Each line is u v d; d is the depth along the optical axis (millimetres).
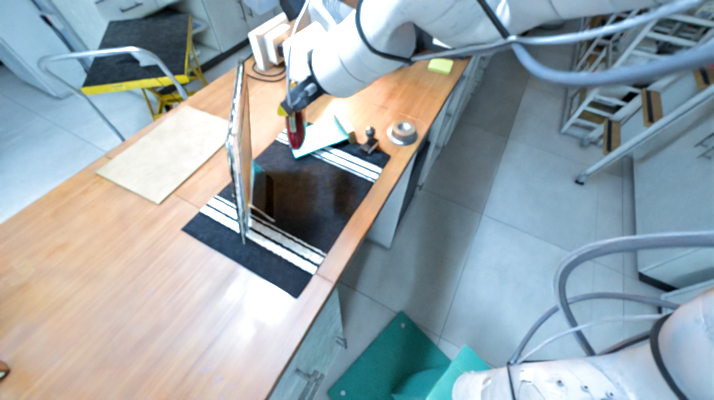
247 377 452
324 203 644
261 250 574
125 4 1771
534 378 293
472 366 560
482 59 1485
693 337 166
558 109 2352
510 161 1990
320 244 585
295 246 581
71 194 641
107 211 619
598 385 270
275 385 460
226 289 531
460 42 235
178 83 1313
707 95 1288
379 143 769
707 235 153
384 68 286
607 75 103
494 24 197
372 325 1341
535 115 2296
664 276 1412
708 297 169
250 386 446
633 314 1412
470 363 563
